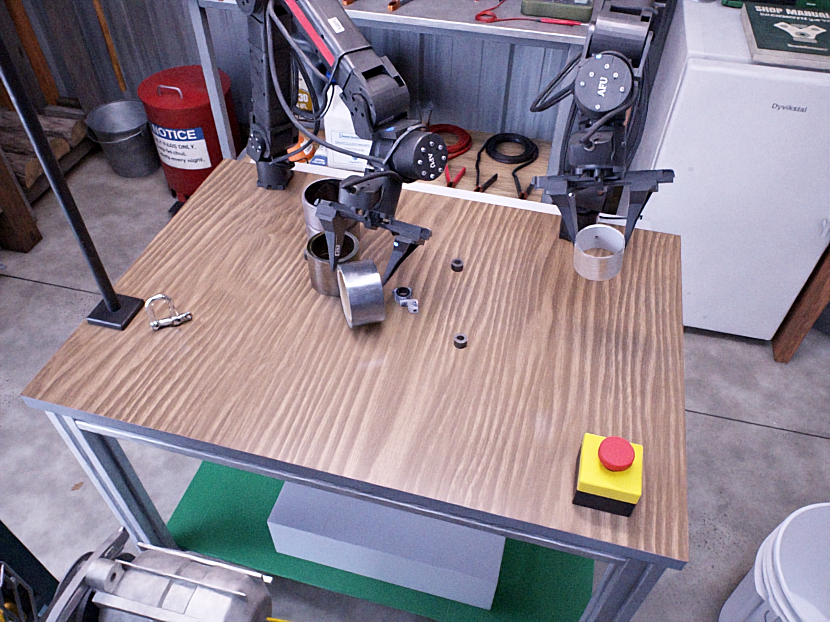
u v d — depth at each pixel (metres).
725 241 1.753
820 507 1.243
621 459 0.729
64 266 2.198
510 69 2.193
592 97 0.732
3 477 1.646
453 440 0.835
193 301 1.002
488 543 1.171
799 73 1.440
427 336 0.960
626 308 1.007
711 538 1.565
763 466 1.706
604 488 0.735
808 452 1.738
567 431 0.848
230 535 1.305
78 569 0.605
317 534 1.177
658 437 0.844
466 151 2.179
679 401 0.885
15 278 2.153
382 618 1.424
